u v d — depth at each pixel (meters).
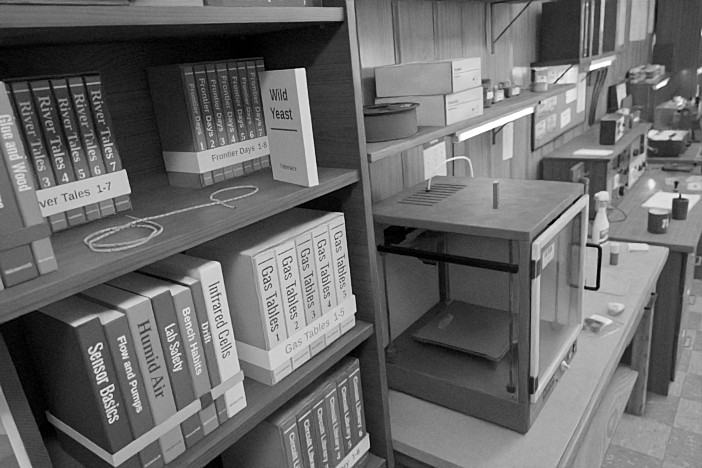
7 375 0.654
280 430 0.887
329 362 0.929
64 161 0.708
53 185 0.701
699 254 3.479
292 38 0.927
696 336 2.897
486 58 2.025
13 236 0.532
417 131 1.261
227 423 0.780
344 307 0.980
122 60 0.854
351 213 0.972
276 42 0.951
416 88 1.348
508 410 1.209
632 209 2.676
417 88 1.347
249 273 0.800
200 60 0.970
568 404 1.300
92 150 0.737
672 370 2.408
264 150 0.991
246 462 0.977
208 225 0.687
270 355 0.838
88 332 0.600
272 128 0.874
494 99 1.678
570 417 1.256
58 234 0.712
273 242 0.833
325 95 0.923
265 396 0.834
